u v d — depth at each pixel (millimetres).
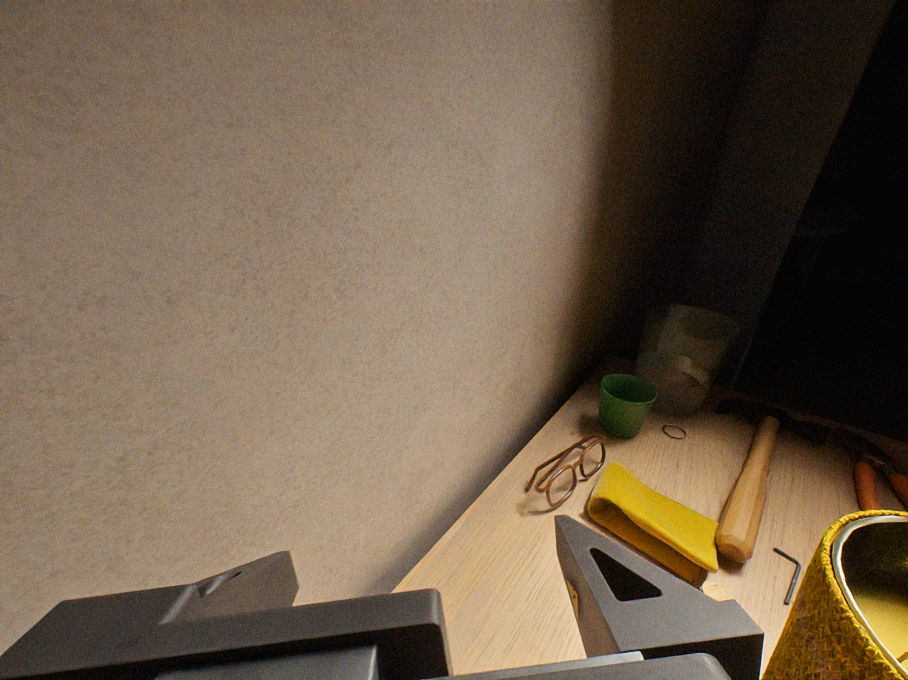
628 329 883
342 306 218
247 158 157
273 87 156
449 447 374
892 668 142
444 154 244
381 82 194
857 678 155
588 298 574
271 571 109
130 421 153
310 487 243
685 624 81
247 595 97
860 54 859
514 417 486
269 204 169
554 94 324
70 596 156
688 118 710
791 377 1933
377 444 283
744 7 788
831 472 445
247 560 222
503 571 346
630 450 484
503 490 430
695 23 566
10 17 102
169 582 188
